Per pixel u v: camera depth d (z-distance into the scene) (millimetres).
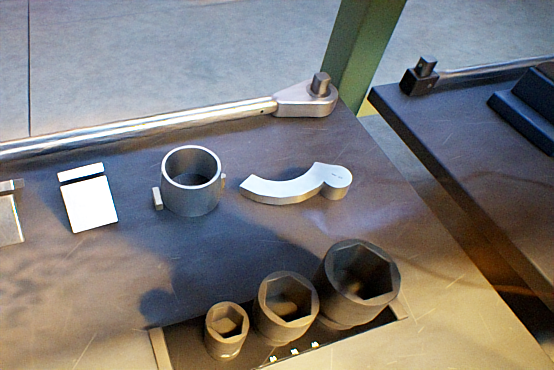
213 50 1015
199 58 992
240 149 510
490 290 388
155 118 498
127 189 468
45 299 381
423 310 375
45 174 482
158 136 525
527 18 1128
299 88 543
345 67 558
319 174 451
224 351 315
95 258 410
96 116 850
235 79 936
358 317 316
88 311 374
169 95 897
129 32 1070
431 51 1019
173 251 415
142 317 370
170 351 345
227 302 320
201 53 1006
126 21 1108
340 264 356
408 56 1004
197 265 405
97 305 377
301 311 338
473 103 573
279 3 1180
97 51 1011
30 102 887
